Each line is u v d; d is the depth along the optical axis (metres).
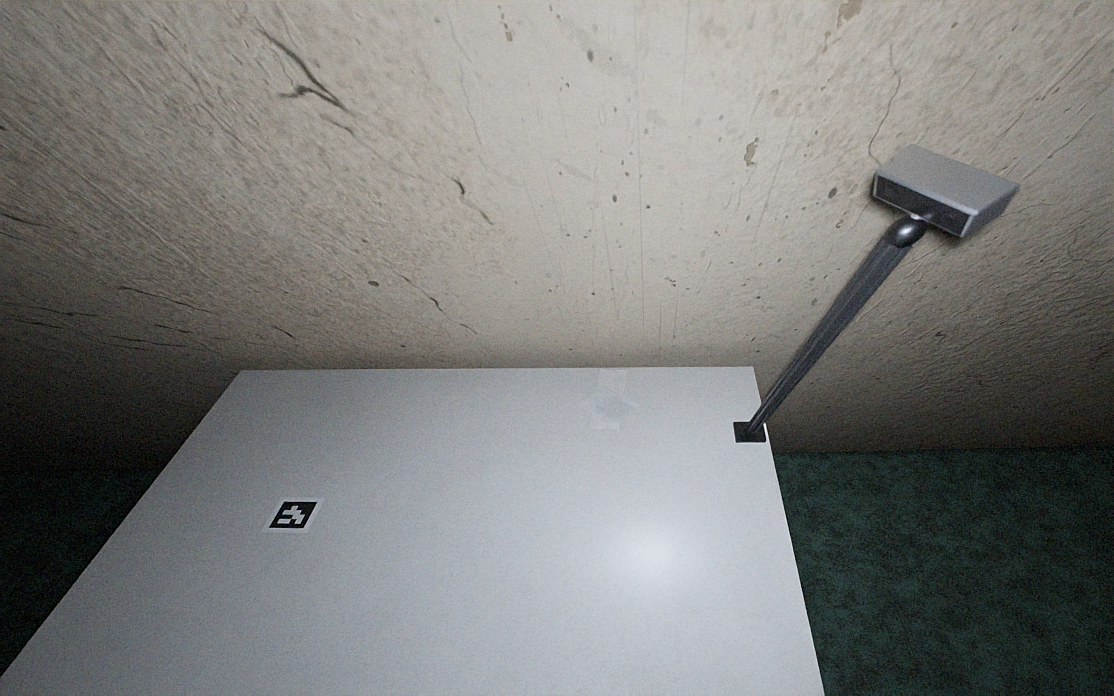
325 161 0.408
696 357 0.825
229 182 0.427
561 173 0.426
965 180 0.218
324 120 0.370
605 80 0.345
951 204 0.221
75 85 0.339
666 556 0.568
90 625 0.521
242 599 0.538
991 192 0.211
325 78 0.338
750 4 0.300
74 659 0.499
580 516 0.603
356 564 0.564
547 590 0.543
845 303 0.330
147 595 0.542
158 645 0.507
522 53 0.325
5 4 0.290
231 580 0.553
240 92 0.347
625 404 0.726
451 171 0.421
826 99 0.363
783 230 0.509
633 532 0.589
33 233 0.485
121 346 0.732
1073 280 0.618
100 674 0.490
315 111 0.363
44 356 0.759
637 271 0.575
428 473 0.647
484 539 0.584
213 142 0.387
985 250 0.551
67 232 0.484
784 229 0.507
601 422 0.703
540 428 0.697
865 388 1.002
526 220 0.484
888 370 0.906
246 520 0.603
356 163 0.410
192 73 0.333
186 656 0.500
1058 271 0.597
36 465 1.516
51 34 0.306
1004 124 0.389
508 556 0.569
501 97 0.355
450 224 0.487
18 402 0.958
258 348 0.750
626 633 0.512
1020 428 1.366
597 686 0.479
